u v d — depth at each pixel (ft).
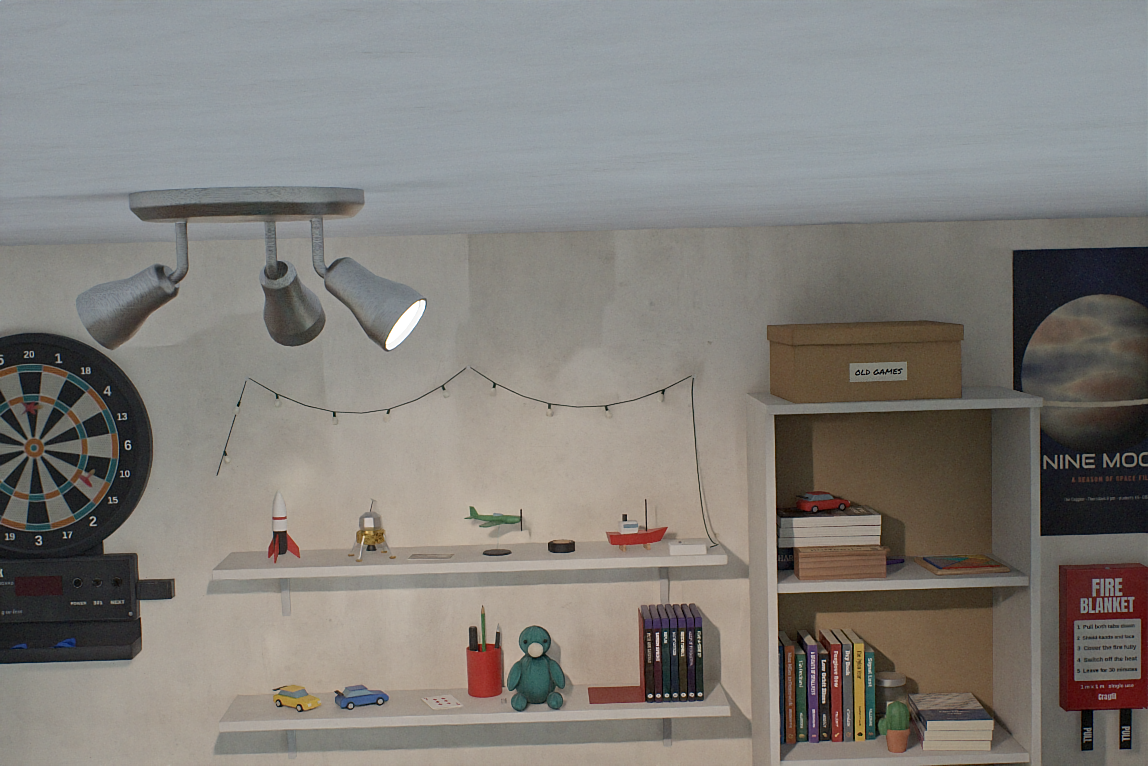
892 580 9.990
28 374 10.562
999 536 10.632
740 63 1.821
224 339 10.686
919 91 2.183
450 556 10.382
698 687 10.399
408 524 10.808
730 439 10.813
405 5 1.360
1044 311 10.787
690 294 10.732
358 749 10.919
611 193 5.098
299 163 3.305
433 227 8.744
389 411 10.703
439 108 2.244
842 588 9.985
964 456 10.755
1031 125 2.817
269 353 10.700
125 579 10.679
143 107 2.127
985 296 10.777
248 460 10.751
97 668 10.836
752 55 1.753
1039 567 9.963
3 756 10.868
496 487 10.802
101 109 2.138
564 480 10.809
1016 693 10.346
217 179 3.788
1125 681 10.843
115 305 4.472
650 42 1.628
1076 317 10.795
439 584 10.844
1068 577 10.780
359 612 10.847
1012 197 6.423
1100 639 10.817
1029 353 10.807
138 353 10.680
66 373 10.567
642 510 10.836
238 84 1.896
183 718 10.875
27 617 10.684
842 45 1.689
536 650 10.229
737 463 10.826
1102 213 9.570
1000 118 2.654
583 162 3.513
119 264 10.633
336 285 4.347
